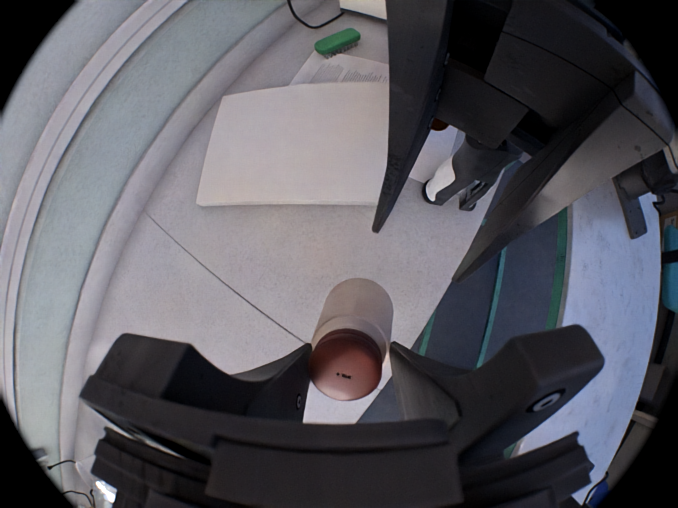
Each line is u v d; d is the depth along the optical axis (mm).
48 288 257
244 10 314
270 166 353
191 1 226
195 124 401
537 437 246
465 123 120
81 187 262
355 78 380
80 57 151
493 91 82
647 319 233
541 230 1143
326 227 351
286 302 343
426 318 320
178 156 401
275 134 360
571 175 62
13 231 157
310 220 355
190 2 226
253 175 354
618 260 261
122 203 346
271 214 362
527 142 107
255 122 368
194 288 362
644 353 225
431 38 59
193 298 360
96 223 319
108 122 252
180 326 357
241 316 348
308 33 412
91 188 281
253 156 359
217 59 353
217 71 362
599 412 229
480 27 68
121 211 351
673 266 538
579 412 238
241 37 358
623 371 231
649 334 228
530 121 102
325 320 148
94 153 257
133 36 184
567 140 63
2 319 155
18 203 154
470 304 1148
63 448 310
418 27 57
